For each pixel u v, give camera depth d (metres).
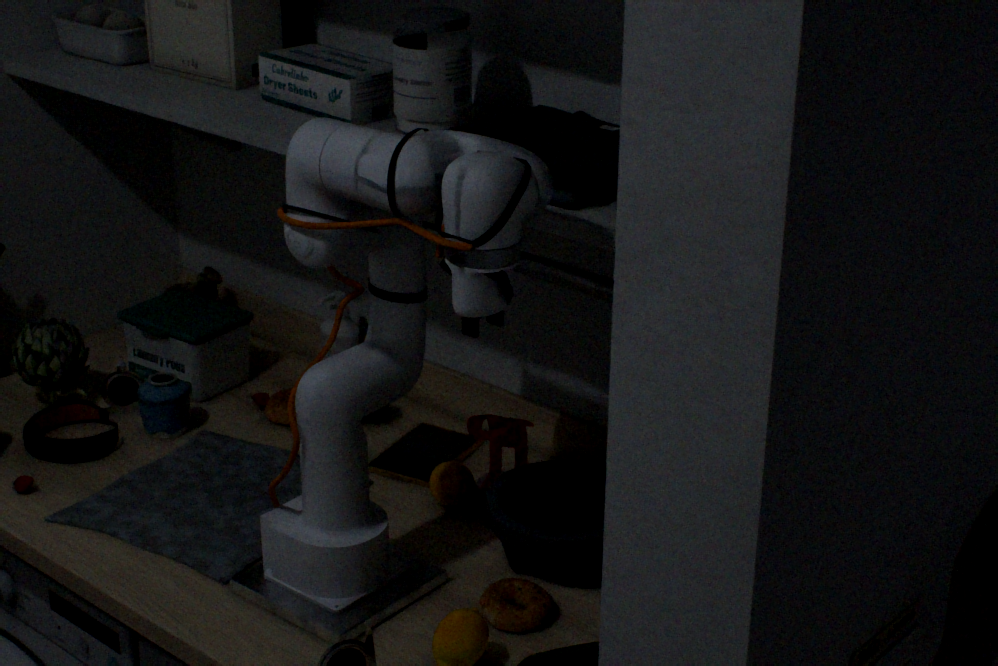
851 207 0.938
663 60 0.904
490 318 1.604
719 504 0.977
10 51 2.350
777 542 0.987
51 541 1.978
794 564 1.015
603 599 1.074
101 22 2.349
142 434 2.257
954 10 0.971
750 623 0.989
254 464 2.164
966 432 1.184
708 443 0.968
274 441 2.240
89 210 2.537
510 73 2.062
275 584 1.856
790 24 0.841
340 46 2.271
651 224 0.947
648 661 1.062
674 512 1.005
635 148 0.938
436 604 1.850
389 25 2.189
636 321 0.978
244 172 2.514
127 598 1.857
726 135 0.890
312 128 1.636
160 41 2.242
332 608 1.800
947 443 1.160
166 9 2.211
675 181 0.925
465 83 1.941
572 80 1.994
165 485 2.107
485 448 2.224
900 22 0.921
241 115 2.051
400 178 1.547
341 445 1.765
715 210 0.911
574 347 2.132
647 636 1.055
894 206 0.983
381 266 1.792
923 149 0.992
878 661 1.165
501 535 1.873
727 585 0.992
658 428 0.992
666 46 0.900
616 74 1.943
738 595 0.988
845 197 0.929
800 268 0.910
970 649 1.329
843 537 1.063
